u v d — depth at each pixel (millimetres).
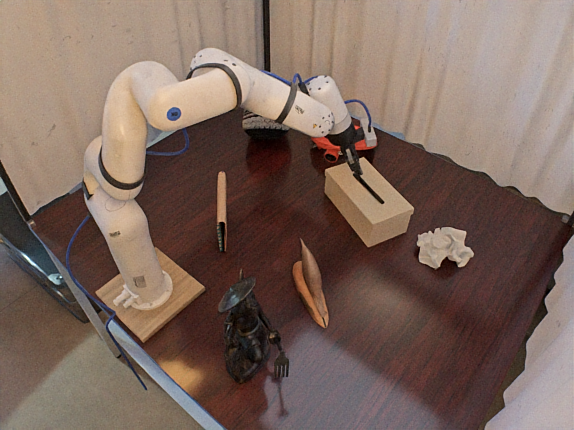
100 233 1241
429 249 1211
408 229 1287
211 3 1463
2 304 2060
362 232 1235
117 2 1180
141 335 998
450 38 1281
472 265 1195
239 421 882
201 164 1473
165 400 1777
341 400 921
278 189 1395
